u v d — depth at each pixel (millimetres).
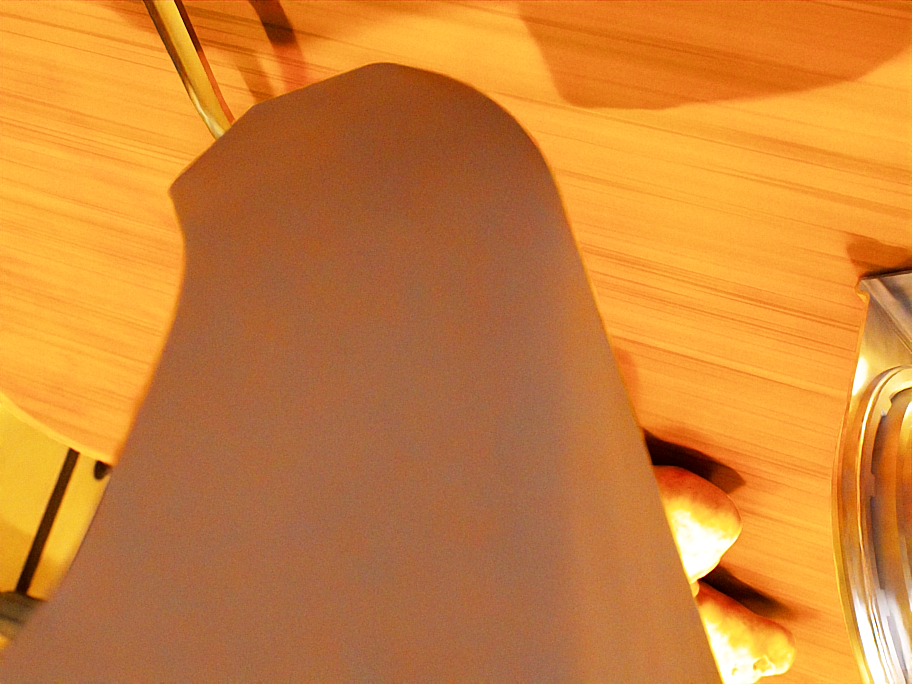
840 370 200
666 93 159
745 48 147
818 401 211
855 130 152
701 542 240
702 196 175
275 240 57
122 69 206
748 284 189
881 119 148
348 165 65
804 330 194
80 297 305
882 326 172
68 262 289
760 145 161
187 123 213
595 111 168
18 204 271
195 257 59
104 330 319
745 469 244
